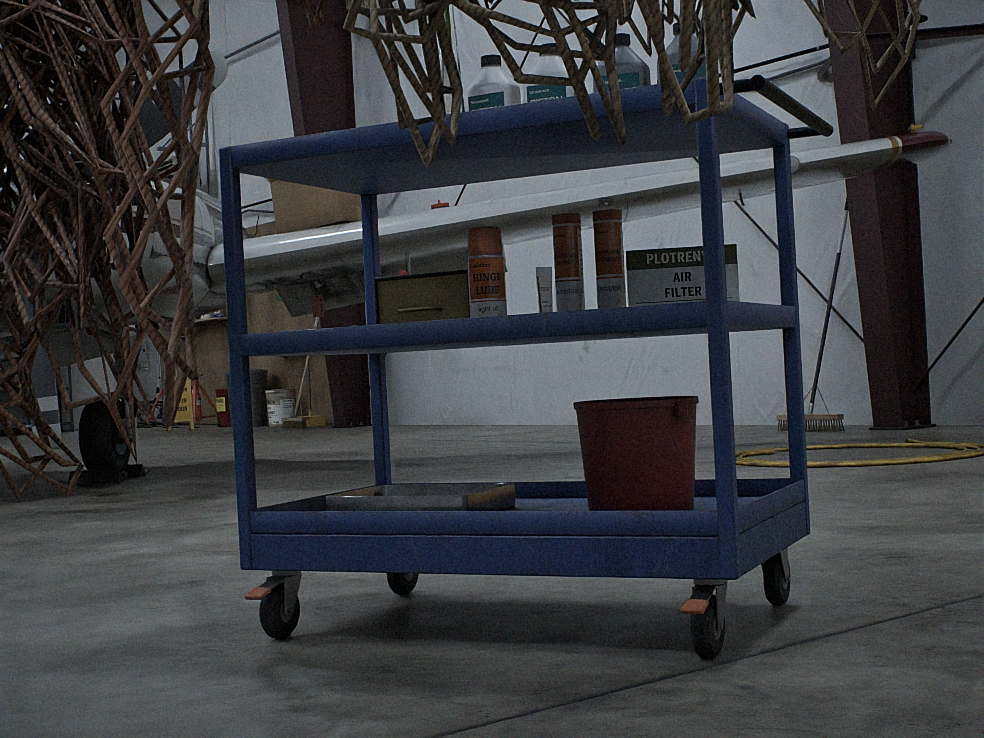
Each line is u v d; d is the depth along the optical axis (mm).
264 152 2381
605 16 617
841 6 7490
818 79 8398
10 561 3738
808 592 2606
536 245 10709
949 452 5817
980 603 2396
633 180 6199
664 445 2271
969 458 5455
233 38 14747
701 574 2054
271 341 2384
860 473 5058
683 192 6158
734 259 2414
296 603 2449
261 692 2009
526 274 10825
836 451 6235
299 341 2358
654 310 2077
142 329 713
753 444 7042
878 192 7664
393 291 2687
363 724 1794
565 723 1746
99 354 7862
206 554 3678
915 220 7758
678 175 6156
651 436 2264
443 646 2280
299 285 7343
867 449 6254
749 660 2051
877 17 7715
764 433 7976
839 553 3086
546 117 2147
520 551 2184
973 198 7603
